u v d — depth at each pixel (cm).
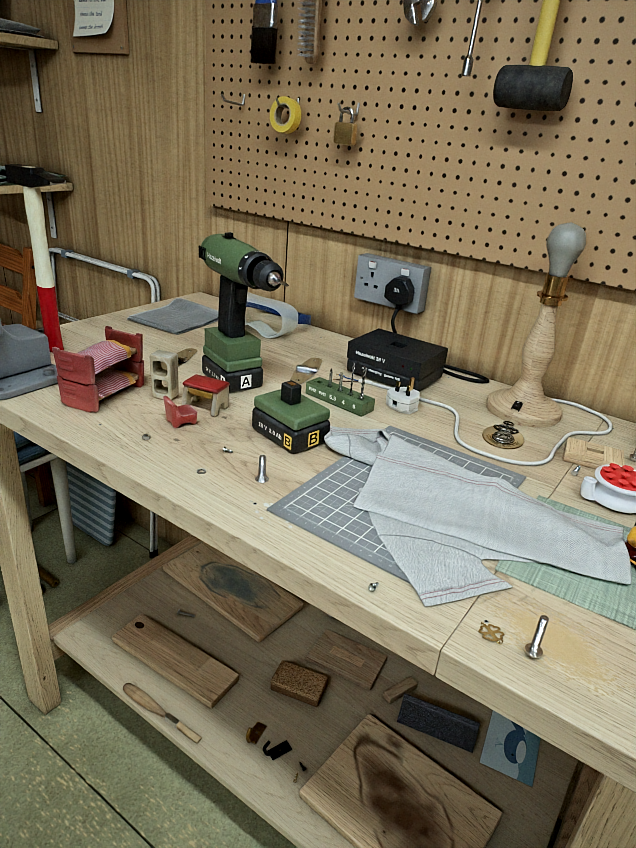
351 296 129.3
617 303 99.5
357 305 129.1
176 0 129.9
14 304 192.9
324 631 145.2
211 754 116.9
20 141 178.4
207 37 125.4
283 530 70.0
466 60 92.5
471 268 111.9
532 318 108.5
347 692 131.8
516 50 93.5
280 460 83.9
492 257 106.3
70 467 202.9
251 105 124.7
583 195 94.8
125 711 147.9
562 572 66.8
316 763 116.9
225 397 95.3
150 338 122.3
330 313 134.0
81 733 142.0
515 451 91.4
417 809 108.6
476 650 56.3
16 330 100.2
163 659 133.6
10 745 138.1
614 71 87.1
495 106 97.9
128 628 140.7
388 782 112.6
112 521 196.4
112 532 198.0
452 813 108.4
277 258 137.4
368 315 128.4
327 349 124.4
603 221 94.4
